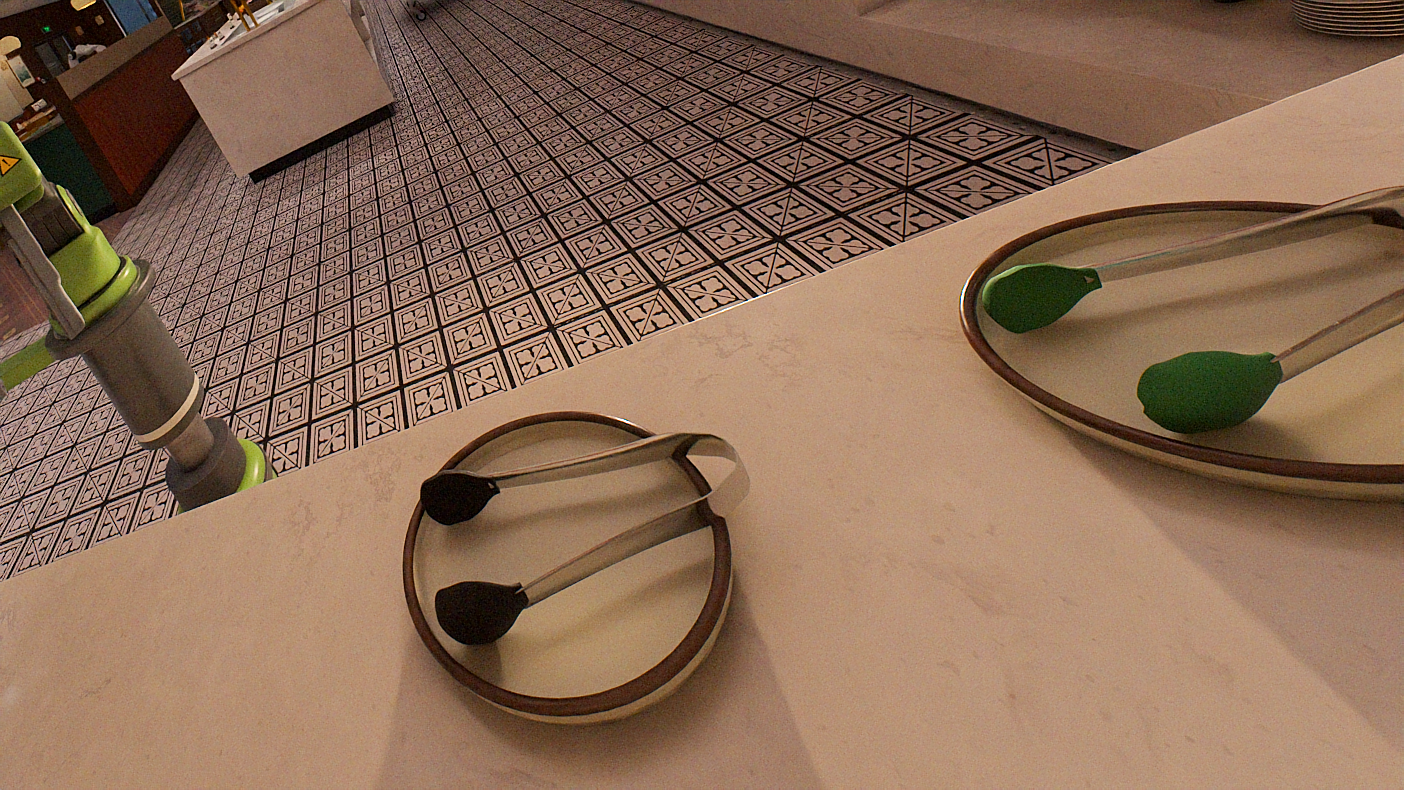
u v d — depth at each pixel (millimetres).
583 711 229
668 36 2571
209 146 5069
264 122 3482
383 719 272
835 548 246
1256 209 261
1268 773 162
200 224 3470
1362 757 158
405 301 1882
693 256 1467
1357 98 294
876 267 341
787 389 308
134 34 6071
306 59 3378
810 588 239
